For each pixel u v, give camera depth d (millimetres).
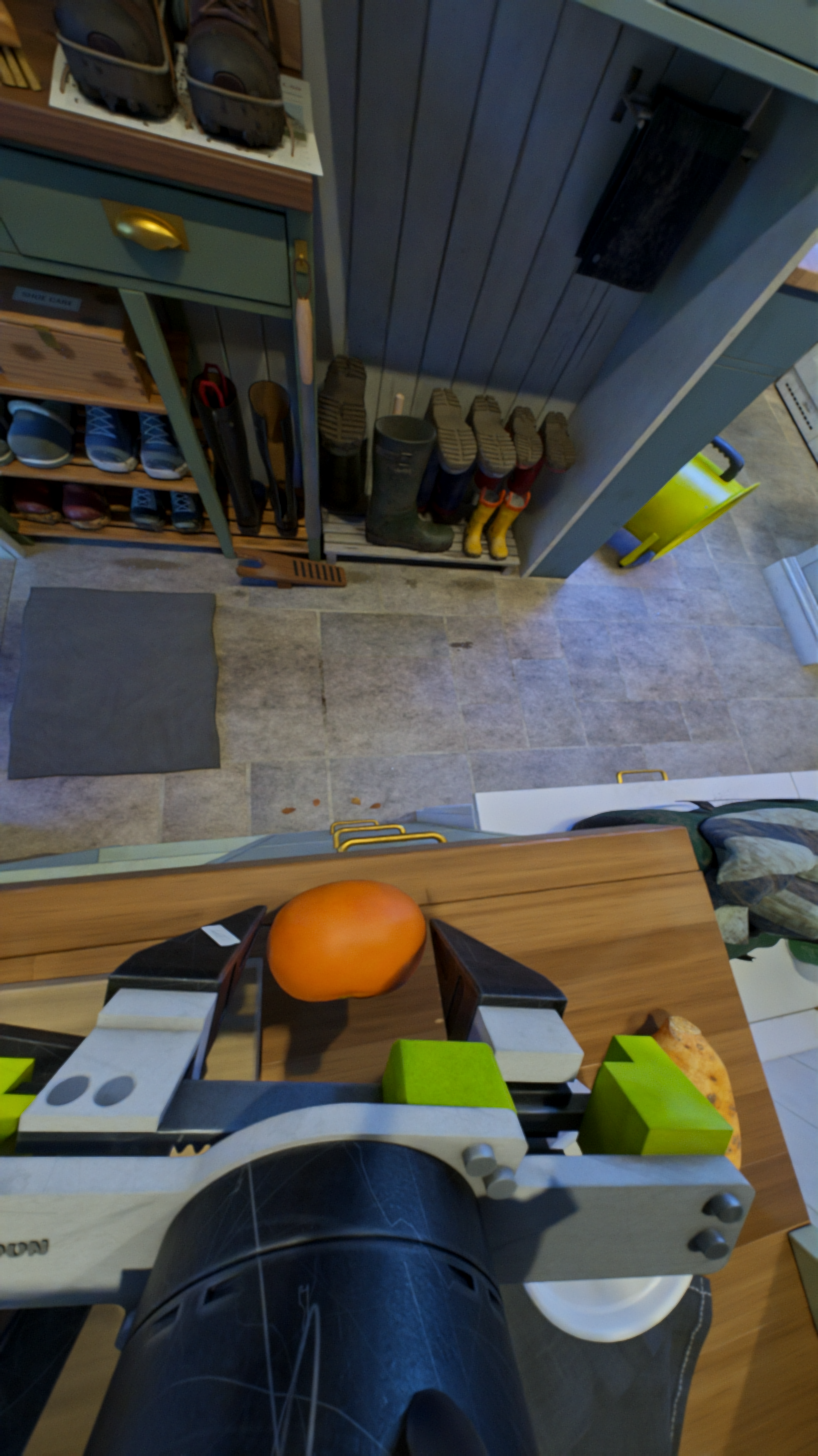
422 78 603
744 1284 210
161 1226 61
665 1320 180
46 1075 165
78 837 967
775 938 540
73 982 184
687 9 434
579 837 268
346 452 933
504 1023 99
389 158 675
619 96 628
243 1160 61
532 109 638
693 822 530
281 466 1089
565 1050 93
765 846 448
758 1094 241
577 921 250
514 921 243
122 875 226
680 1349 195
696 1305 199
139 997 90
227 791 1065
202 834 1023
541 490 1326
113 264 585
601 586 1562
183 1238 56
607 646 1477
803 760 1499
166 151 480
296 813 1083
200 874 217
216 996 94
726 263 719
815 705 1599
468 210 741
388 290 848
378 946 134
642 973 249
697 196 674
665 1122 78
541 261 818
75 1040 174
